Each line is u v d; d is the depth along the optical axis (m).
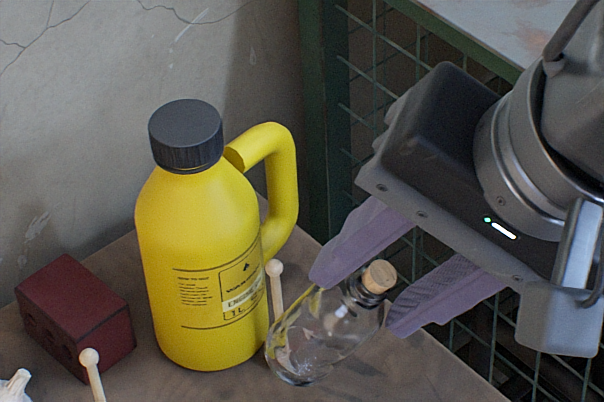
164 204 0.939
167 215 0.939
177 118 0.920
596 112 0.488
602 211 0.525
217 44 1.142
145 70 1.103
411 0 0.978
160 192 0.940
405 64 1.331
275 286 0.977
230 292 0.980
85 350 0.916
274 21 1.173
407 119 0.569
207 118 0.919
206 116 0.921
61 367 1.048
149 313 1.082
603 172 0.511
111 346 1.033
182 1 1.089
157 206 0.943
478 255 0.596
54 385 1.036
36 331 1.052
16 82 1.021
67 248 1.154
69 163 1.102
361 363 1.038
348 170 1.254
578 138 0.501
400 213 0.594
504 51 0.928
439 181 0.565
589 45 0.503
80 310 1.019
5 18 0.983
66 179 1.110
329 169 1.234
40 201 1.104
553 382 1.364
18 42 1.002
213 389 1.027
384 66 1.228
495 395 1.012
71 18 1.023
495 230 0.575
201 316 0.989
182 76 1.135
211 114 0.922
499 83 1.369
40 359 1.054
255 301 1.009
